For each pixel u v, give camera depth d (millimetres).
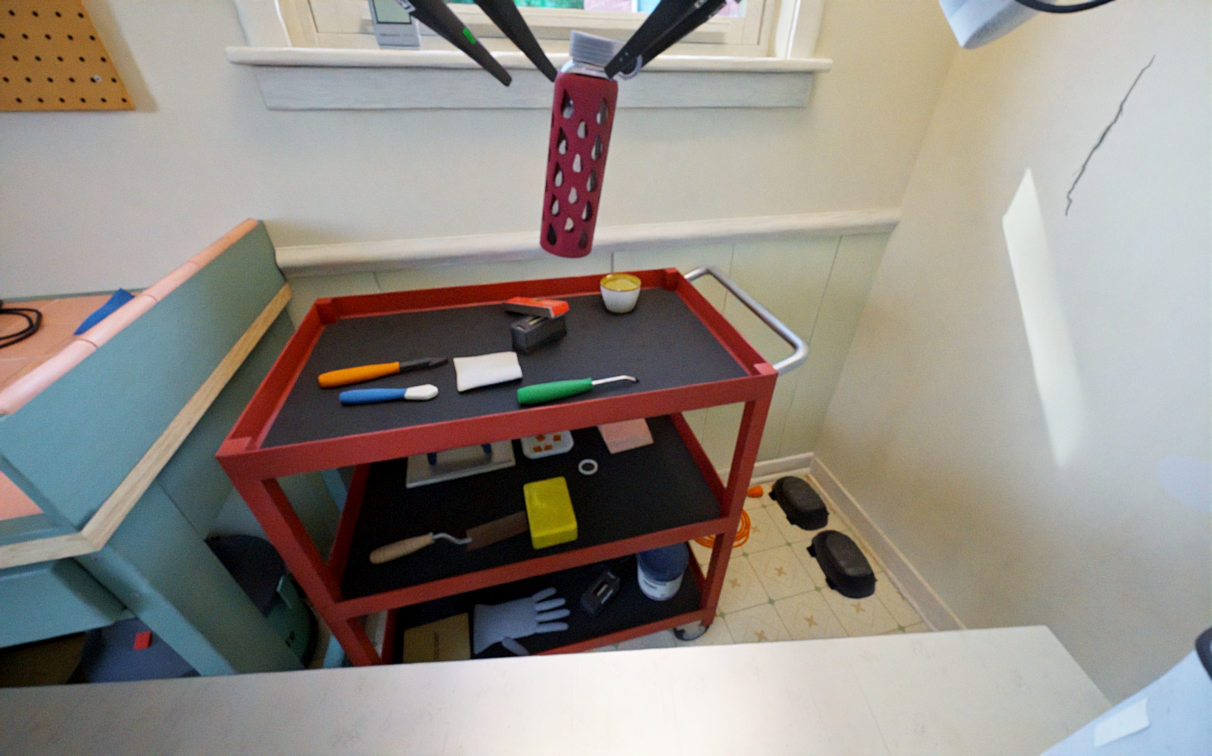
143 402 512
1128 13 724
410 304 925
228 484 670
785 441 1584
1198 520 722
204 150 759
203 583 594
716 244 1090
